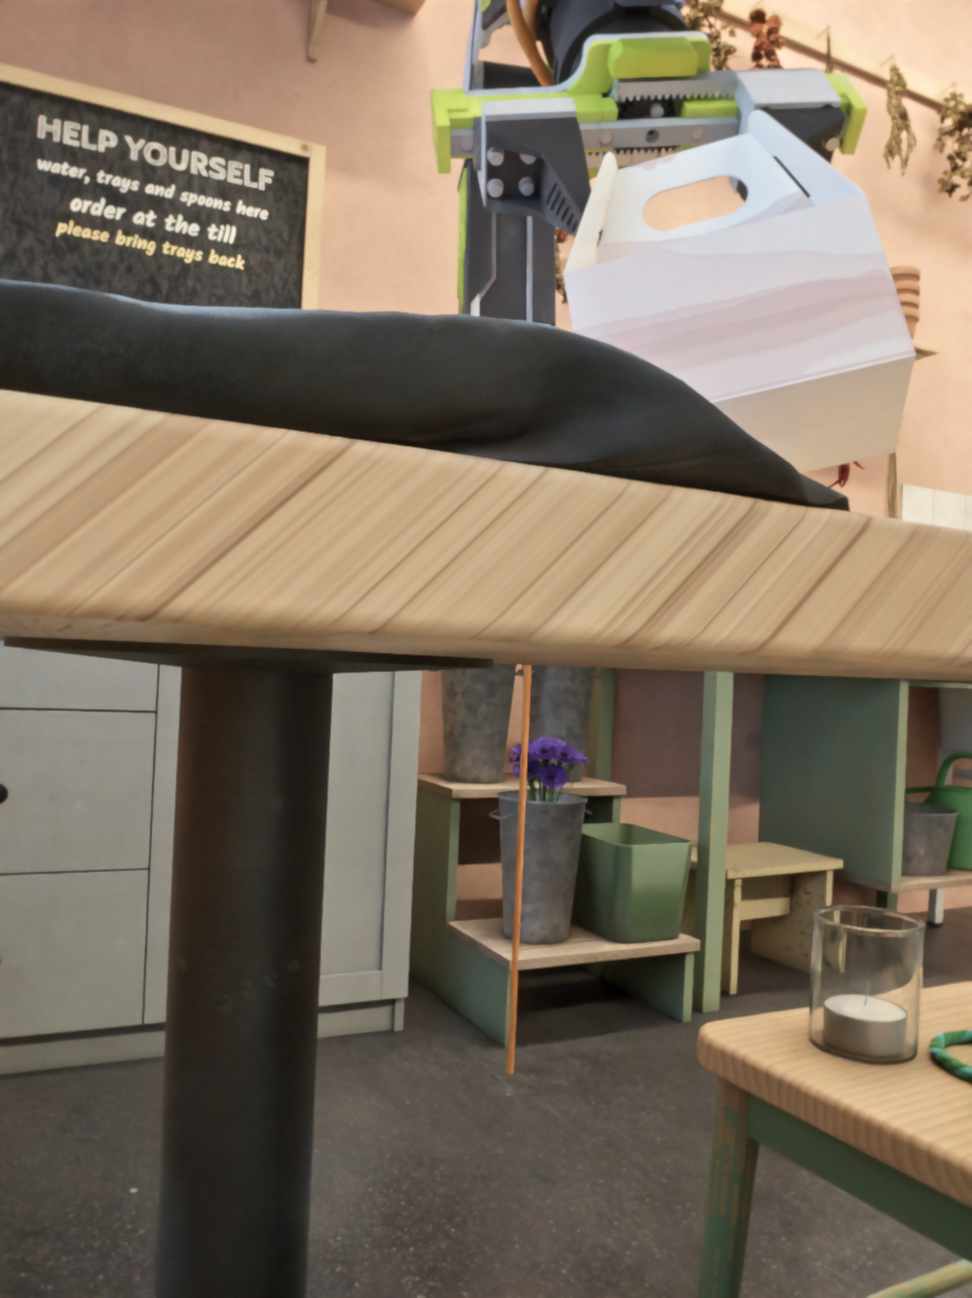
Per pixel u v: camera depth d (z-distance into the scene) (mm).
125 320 123
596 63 420
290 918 445
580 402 151
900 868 2359
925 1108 610
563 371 148
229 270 2182
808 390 315
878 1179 618
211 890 436
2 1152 1381
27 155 2002
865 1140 598
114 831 1687
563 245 2569
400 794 1913
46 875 1640
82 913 1664
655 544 146
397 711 1910
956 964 2548
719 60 2656
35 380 124
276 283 2228
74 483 112
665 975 2104
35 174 2009
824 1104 627
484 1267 1172
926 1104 616
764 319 320
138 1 2109
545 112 400
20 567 109
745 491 159
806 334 314
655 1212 1310
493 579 135
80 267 2048
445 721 2266
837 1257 1217
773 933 2526
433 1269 1163
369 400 133
